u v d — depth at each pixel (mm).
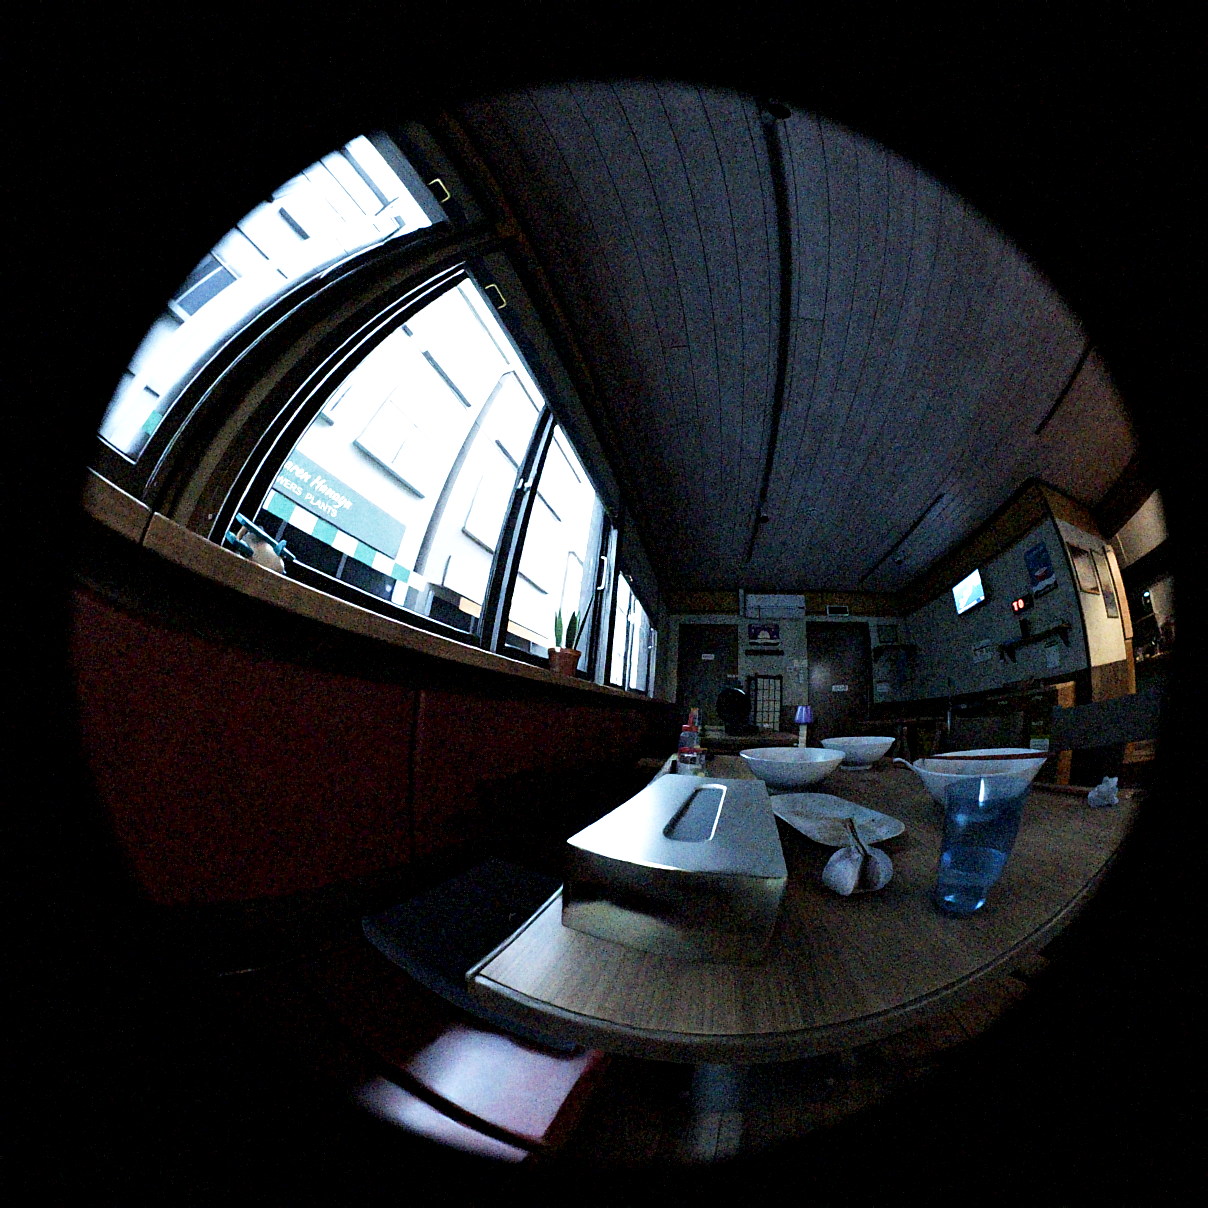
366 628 273
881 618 3427
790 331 892
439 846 445
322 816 244
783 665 3688
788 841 264
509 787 699
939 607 2507
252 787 157
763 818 198
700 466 1995
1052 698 620
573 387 1087
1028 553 1026
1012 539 1205
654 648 3074
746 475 2005
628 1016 63
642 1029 54
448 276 375
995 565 1496
